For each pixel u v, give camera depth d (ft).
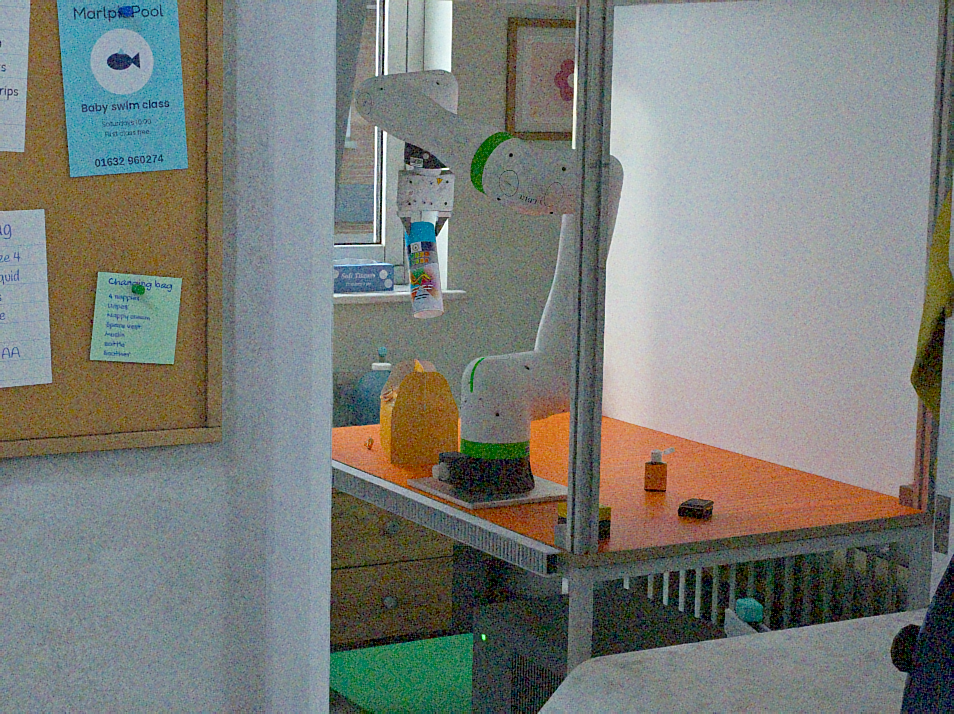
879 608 13.037
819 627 6.652
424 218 17.550
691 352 14.147
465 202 17.219
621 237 14.842
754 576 14.134
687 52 13.996
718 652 6.330
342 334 16.803
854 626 6.674
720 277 13.801
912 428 12.185
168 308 5.544
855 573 13.281
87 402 5.470
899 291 12.221
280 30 5.599
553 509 11.779
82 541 5.564
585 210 10.390
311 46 5.653
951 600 2.303
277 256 5.689
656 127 14.373
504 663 12.439
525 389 12.042
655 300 14.500
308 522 5.854
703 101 13.864
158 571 5.690
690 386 14.179
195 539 5.734
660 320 14.459
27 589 5.504
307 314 5.761
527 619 12.458
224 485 5.756
